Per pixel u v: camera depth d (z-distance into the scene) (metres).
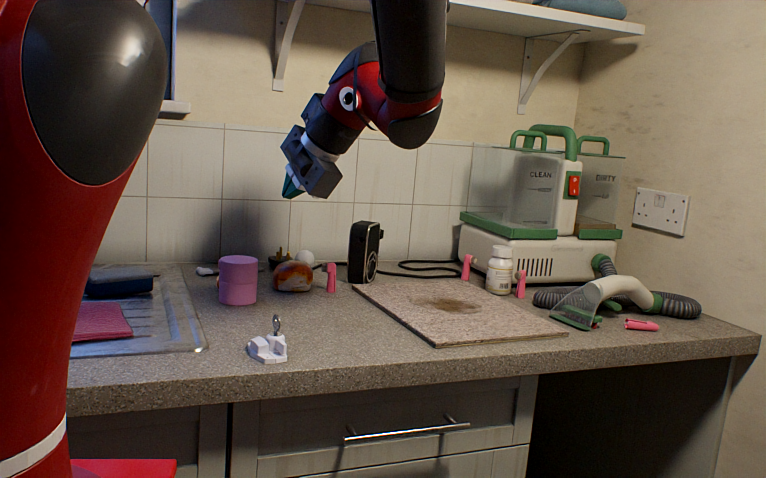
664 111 1.416
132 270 1.154
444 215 1.595
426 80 0.826
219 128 1.347
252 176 1.394
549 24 1.369
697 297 1.332
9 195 0.327
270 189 1.415
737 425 1.245
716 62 1.293
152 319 1.012
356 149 1.472
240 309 1.086
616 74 1.553
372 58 0.969
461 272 1.498
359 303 1.180
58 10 0.358
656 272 1.434
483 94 1.575
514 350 0.998
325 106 1.017
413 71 0.807
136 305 1.074
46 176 0.336
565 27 1.390
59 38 0.349
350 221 1.502
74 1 0.367
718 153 1.288
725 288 1.271
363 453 0.963
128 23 0.380
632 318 1.233
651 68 1.451
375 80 0.955
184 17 1.284
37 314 0.352
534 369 1.005
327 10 1.389
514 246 1.355
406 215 1.555
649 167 1.455
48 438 0.390
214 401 0.815
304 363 0.876
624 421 1.497
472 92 1.563
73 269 0.366
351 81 0.981
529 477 1.841
